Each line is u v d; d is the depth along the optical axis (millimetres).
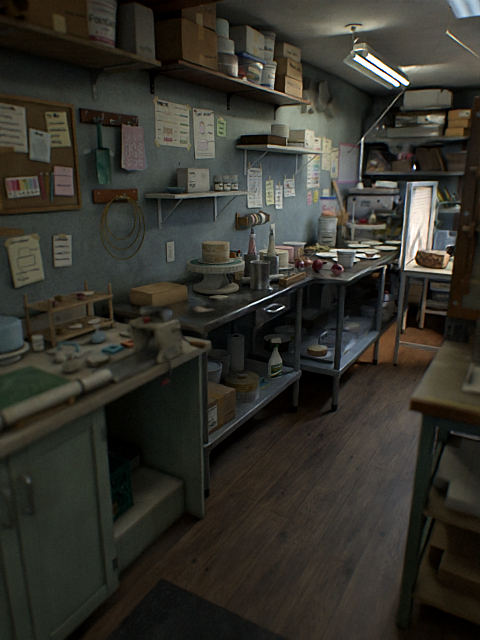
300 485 2536
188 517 2295
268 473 2638
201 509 2267
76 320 2206
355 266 3461
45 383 1596
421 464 1548
